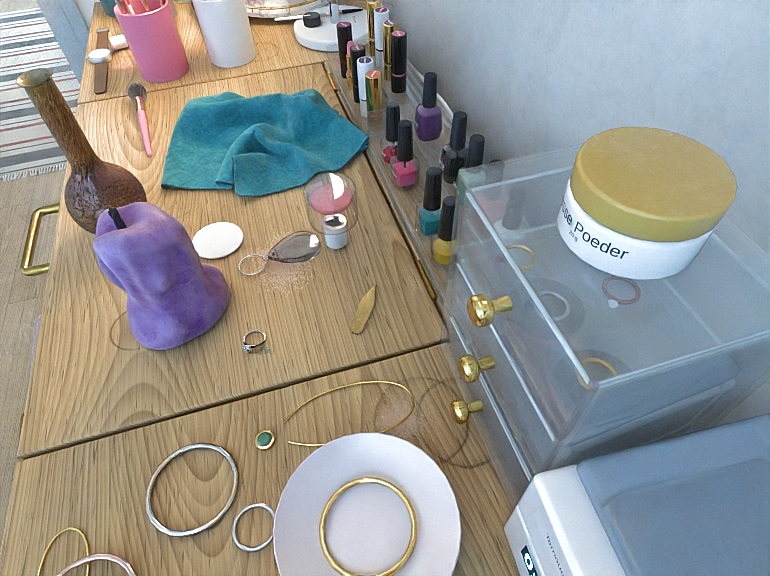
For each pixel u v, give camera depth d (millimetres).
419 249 512
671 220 202
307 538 335
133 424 399
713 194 210
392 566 325
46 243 1624
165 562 334
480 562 329
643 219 206
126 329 458
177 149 612
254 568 330
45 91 418
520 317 347
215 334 451
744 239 330
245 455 379
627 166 224
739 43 300
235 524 346
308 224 540
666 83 360
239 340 447
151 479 365
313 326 454
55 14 982
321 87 724
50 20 987
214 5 699
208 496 361
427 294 474
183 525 349
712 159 225
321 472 357
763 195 309
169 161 601
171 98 716
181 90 730
